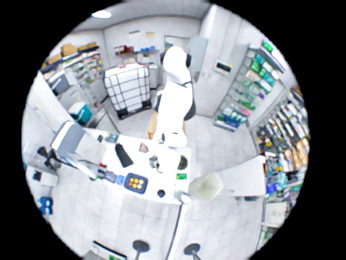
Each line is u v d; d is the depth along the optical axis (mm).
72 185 994
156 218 996
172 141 210
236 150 1734
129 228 837
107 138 645
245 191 618
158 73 2565
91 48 943
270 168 403
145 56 2080
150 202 1139
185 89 200
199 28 943
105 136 685
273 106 1026
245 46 440
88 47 856
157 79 2669
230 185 929
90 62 1356
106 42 1323
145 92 1776
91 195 1019
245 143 1878
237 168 897
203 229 862
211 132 1967
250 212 864
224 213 990
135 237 751
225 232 745
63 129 418
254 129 1948
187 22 841
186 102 219
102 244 492
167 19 822
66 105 645
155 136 365
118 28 938
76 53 636
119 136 695
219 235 733
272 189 293
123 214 965
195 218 997
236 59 752
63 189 854
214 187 1024
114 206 1014
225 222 877
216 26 374
